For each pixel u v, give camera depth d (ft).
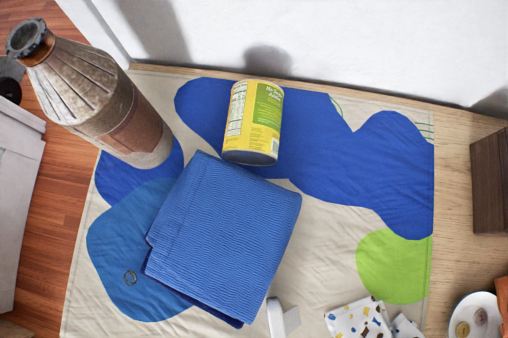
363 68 1.347
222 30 1.238
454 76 1.249
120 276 1.264
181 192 1.253
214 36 1.288
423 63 1.213
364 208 1.328
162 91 1.481
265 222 1.214
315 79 1.522
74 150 4.309
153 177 1.373
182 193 1.252
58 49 0.638
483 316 1.167
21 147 3.800
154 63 1.593
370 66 1.321
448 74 1.246
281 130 1.422
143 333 1.204
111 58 0.817
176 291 1.223
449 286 1.238
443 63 1.179
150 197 1.350
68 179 4.199
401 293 1.234
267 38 1.250
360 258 1.275
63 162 4.265
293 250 1.287
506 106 1.371
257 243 1.197
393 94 1.524
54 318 3.708
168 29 1.274
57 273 3.865
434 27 0.988
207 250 1.193
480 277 1.242
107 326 1.210
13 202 3.732
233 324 1.161
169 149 1.356
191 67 1.589
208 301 1.166
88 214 1.332
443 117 1.438
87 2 1.086
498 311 1.143
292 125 1.428
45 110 0.762
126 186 1.363
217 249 1.194
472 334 1.155
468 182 1.354
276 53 1.351
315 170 1.373
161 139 1.233
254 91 1.200
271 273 1.166
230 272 1.172
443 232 1.298
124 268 1.273
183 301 1.238
